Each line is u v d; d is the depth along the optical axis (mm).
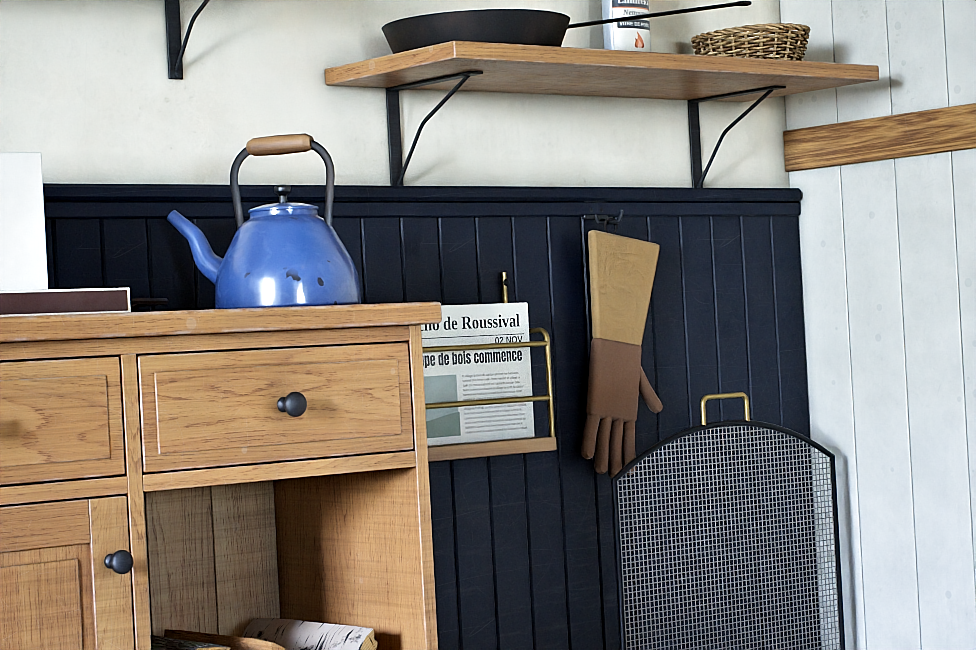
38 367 2566
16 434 2543
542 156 3545
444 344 3281
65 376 2588
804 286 3877
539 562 3477
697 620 3685
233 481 2725
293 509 3116
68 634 2578
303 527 3099
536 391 3487
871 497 3779
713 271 3745
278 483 3141
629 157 3663
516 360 3366
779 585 3810
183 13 3137
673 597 3503
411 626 2922
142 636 2637
